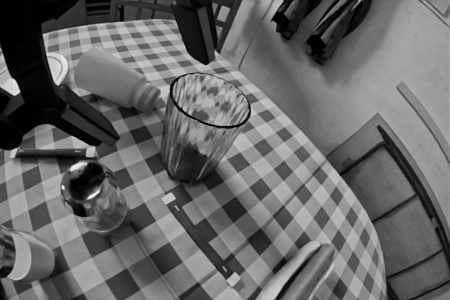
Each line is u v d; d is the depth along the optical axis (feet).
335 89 3.424
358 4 1.968
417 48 1.831
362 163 3.297
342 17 2.299
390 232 3.039
